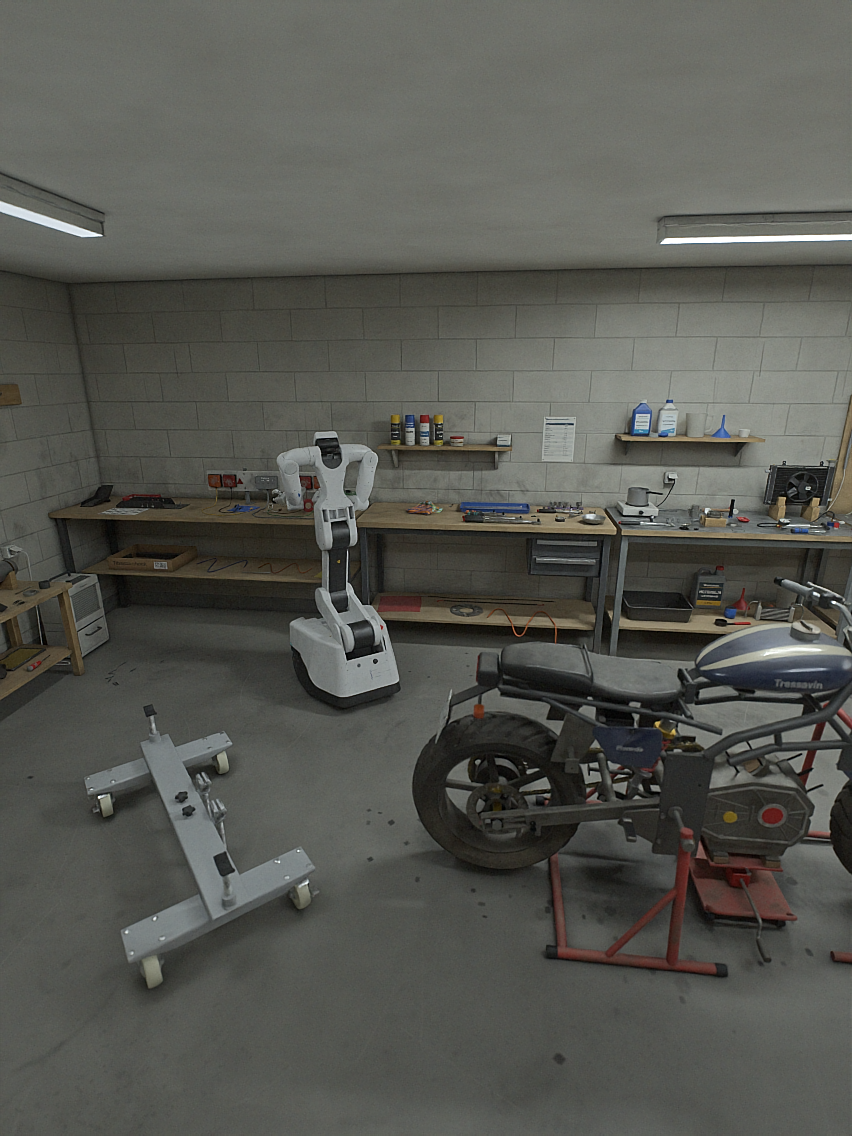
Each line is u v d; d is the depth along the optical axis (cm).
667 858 227.3
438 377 394.2
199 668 375.9
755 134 155.3
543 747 199.1
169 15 102.4
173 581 469.4
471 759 225.2
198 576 411.0
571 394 386.6
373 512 394.7
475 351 386.0
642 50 114.6
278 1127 145.7
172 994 177.6
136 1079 155.7
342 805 256.4
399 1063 159.6
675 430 371.9
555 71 122.9
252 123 148.2
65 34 107.6
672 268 356.3
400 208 227.1
